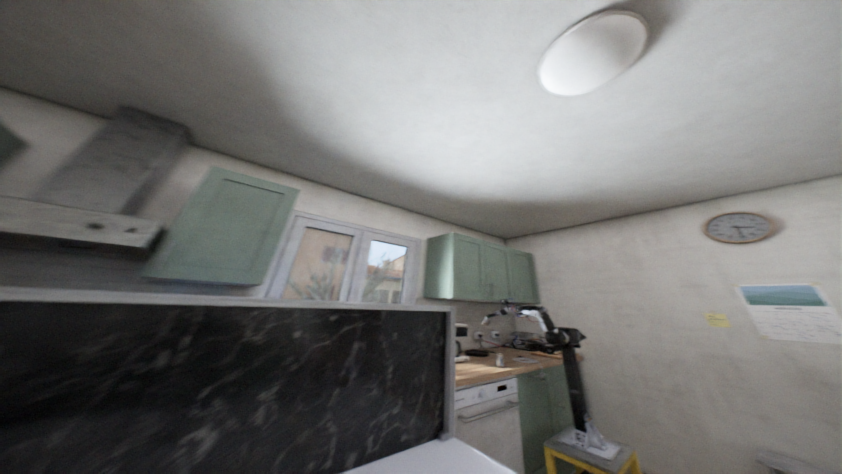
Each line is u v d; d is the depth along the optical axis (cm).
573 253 245.5
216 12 77.1
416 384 90.3
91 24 82.1
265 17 77.9
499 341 241.8
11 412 43.3
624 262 211.4
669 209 201.8
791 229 153.4
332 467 67.4
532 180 169.3
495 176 166.1
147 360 54.4
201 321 61.8
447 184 179.9
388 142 135.8
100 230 80.5
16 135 101.7
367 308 86.1
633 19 73.1
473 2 71.8
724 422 145.9
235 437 58.4
